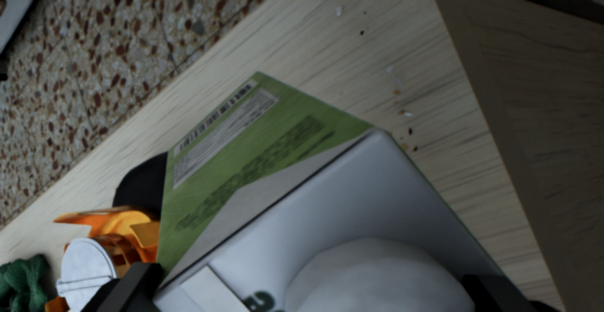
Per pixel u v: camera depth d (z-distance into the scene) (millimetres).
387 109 290
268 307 118
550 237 256
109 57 1766
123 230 417
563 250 260
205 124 254
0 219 2703
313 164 108
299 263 112
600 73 394
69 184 571
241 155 160
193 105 406
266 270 114
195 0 1426
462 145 264
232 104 238
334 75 311
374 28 289
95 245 364
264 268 114
